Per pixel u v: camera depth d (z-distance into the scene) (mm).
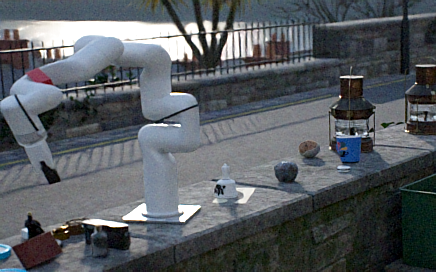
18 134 2331
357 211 3267
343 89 3621
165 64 2579
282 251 2907
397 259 3545
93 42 2464
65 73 2434
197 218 2689
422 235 3325
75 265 2274
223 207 2812
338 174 3248
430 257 3325
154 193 2674
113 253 2369
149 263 2385
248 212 2750
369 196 3321
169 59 2587
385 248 3460
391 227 3480
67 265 2275
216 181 3212
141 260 2359
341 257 3214
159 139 2629
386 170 3357
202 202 2886
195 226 2603
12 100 2296
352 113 3586
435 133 3991
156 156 2652
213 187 3094
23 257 2238
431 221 3291
